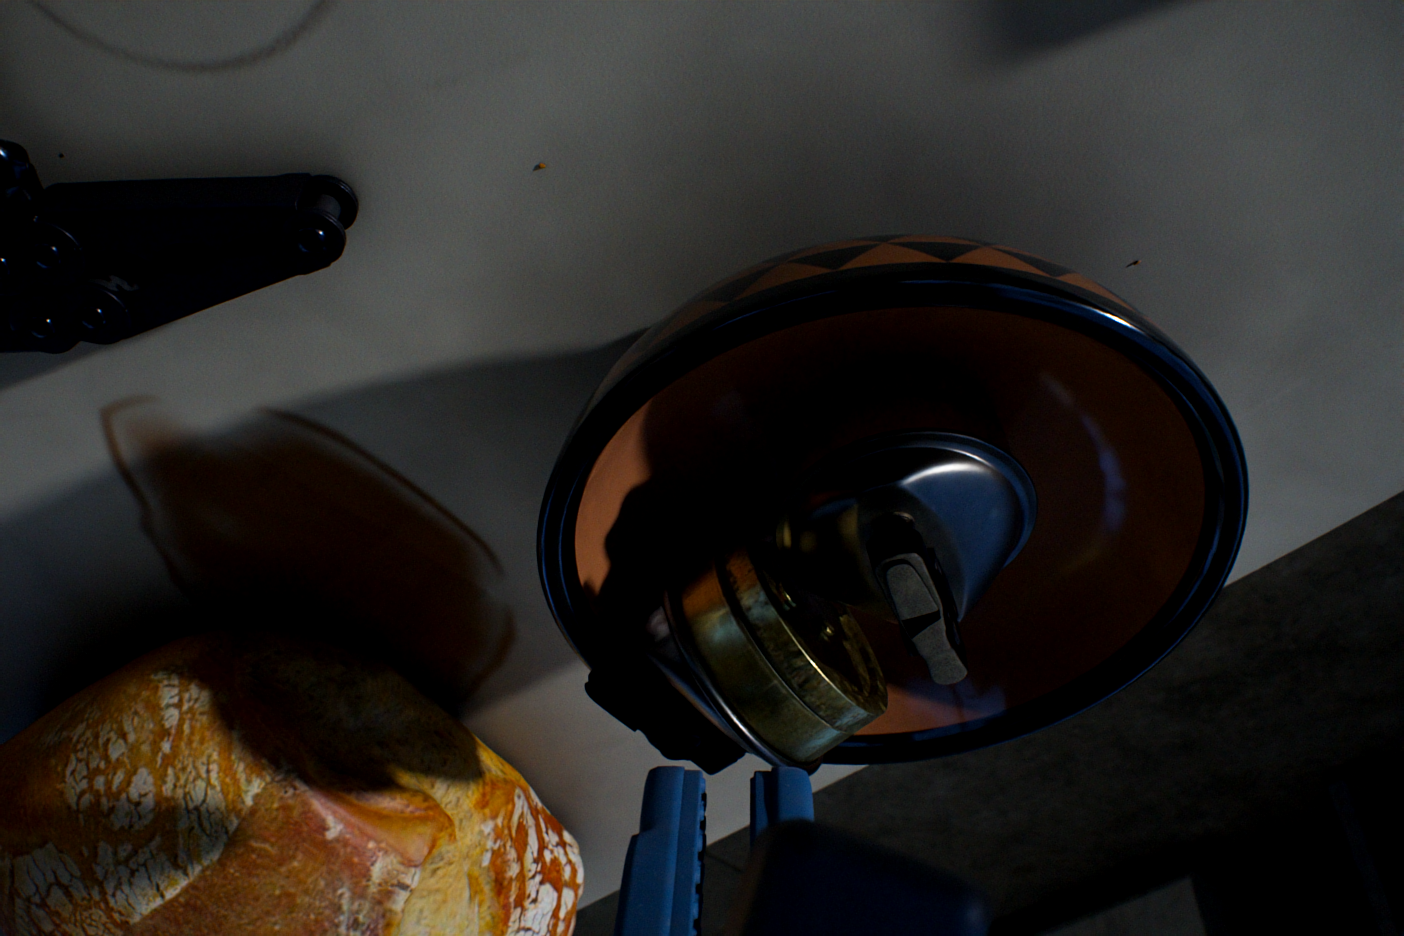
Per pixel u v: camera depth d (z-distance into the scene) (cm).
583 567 25.9
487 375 29.4
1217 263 27.0
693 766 41.5
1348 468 31.5
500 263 27.1
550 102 24.4
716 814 43.7
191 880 31.9
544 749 40.8
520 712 39.3
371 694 35.2
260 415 30.4
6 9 22.9
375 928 33.0
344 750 34.3
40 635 36.7
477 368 29.3
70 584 35.0
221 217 24.6
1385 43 23.2
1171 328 28.3
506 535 33.4
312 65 23.9
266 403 30.1
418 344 28.8
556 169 25.5
